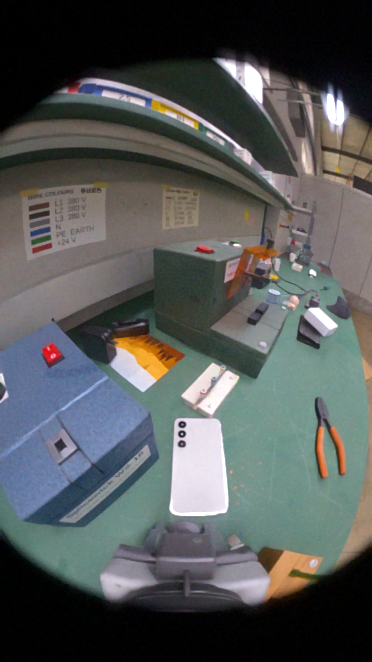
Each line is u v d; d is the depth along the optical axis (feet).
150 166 1.308
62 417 0.436
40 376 0.538
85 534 0.378
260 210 3.890
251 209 3.450
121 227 1.451
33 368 0.561
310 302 2.082
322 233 9.242
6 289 0.848
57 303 1.162
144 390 1.055
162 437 0.835
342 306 1.987
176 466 0.699
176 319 1.356
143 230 1.663
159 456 0.733
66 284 1.168
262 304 1.437
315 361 1.330
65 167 0.765
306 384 1.137
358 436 0.756
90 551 0.313
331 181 6.901
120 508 0.524
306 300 2.245
